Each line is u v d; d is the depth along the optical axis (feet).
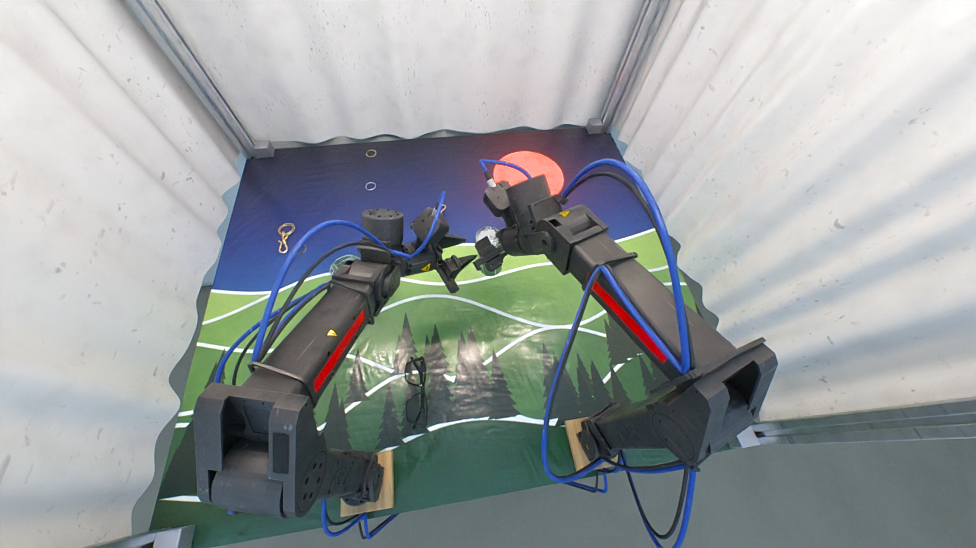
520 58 3.037
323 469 1.046
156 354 2.169
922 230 1.415
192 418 2.161
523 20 2.762
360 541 3.971
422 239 1.733
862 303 1.675
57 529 1.542
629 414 1.413
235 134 3.083
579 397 2.329
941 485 4.501
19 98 1.544
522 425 2.226
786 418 2.053
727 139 2.349
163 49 2.589
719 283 2.582
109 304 1.861
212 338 2.422
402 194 3.166
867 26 1.524
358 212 3.040
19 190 1.515
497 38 2.823
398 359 2.406
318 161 3.333
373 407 2.242
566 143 3.616
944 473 4.576
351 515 1.949
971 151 1.259
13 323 1.476
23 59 1.552
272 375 0.964
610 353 2.492
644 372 2.433
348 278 1.429
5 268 1.442
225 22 2.498
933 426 1.316
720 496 4.347
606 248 1.264
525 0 2.637
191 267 2.544
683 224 2.885
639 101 3.256
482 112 3.413
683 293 2.768
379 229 1.613
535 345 2.499
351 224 1.282
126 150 2.064
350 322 1.245
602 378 2.399
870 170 1.607
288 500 0.889
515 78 3.192
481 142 3.567
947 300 1.341
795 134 1.931
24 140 1.572
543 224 1.400
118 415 1.840
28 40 1.614
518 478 2.076
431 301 2.639
